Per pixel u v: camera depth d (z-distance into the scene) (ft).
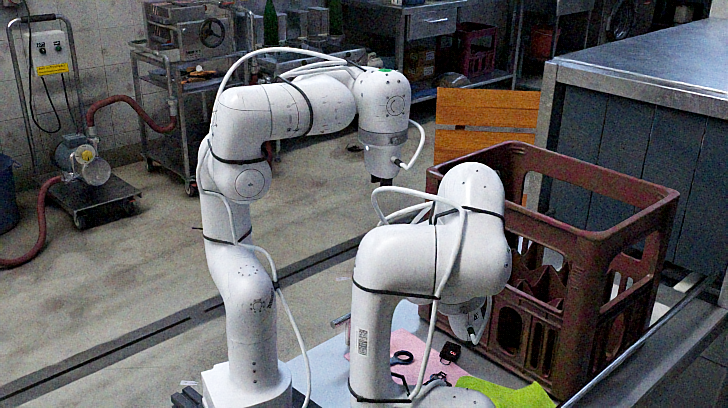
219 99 3.023
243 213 3.651
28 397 7.183
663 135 5.206
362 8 14.956
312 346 8.092
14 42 11.127
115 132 12.850
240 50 13.654
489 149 4.871
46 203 11.554
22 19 10.482
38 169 11.406
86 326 8.361
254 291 3.356
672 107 5.039
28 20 10.371
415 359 4.526
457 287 2.431
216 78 11.668
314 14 14.668
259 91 3.035
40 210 10.160
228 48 11.628
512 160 5.067
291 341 8.172
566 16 21.315
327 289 9.254
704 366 5.428
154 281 9.347
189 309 8.745
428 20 14.489
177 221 11.038
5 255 9.911
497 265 2.400
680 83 5.086
